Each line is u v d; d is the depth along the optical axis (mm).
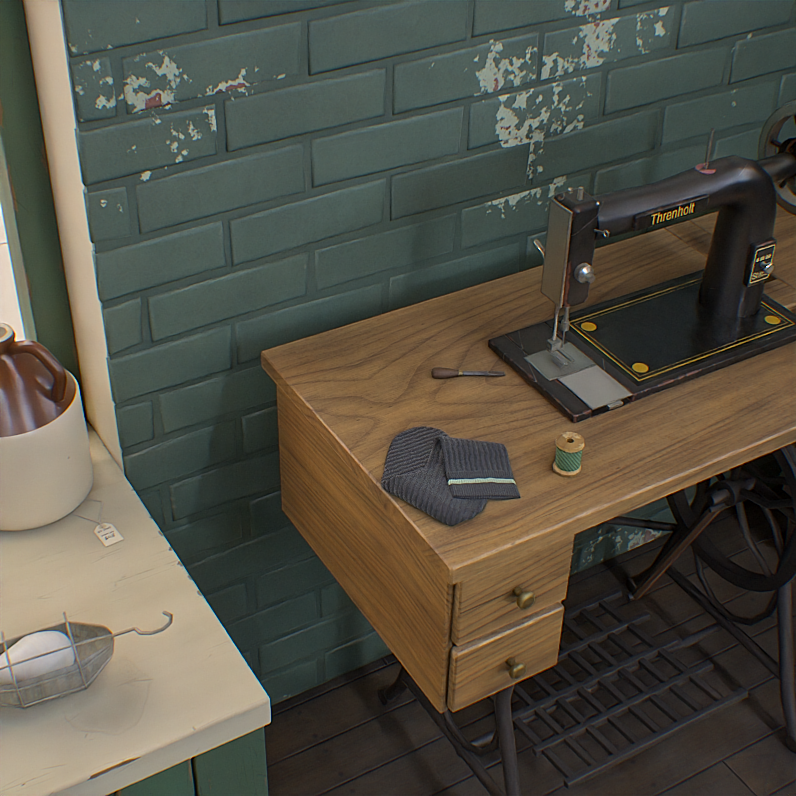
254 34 1449
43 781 1312
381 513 1456
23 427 1519
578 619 2272
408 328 1660
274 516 1872
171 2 1377
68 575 1545
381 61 1557
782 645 1997
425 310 1694
